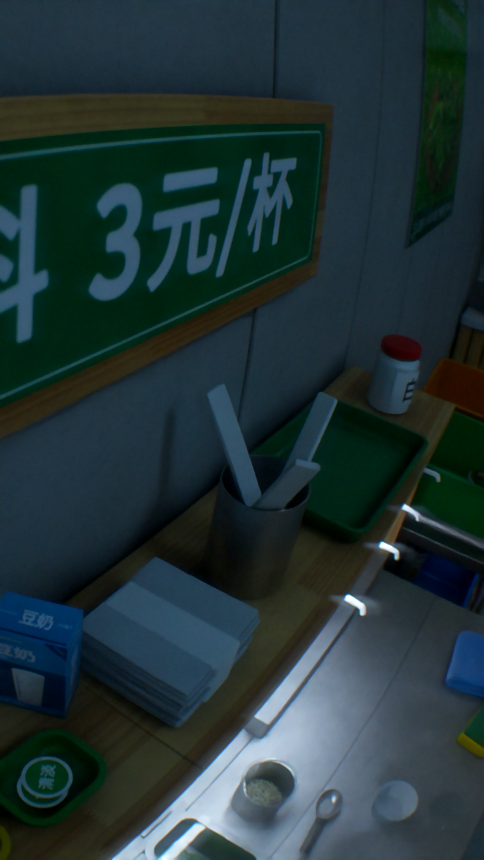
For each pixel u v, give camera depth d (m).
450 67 1.179
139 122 0.416
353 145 0.792
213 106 0.472
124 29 0.412
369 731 0.747
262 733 0.765
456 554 1.066
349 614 0.930
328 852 0.567
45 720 0.451
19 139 0.348
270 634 0.524
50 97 0.354
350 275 0.927
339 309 0.931
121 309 0.466
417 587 1.020
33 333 0.407
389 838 0.561
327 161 0.671
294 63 0.603
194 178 0.482
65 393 0.452
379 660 0.876
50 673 0.426
